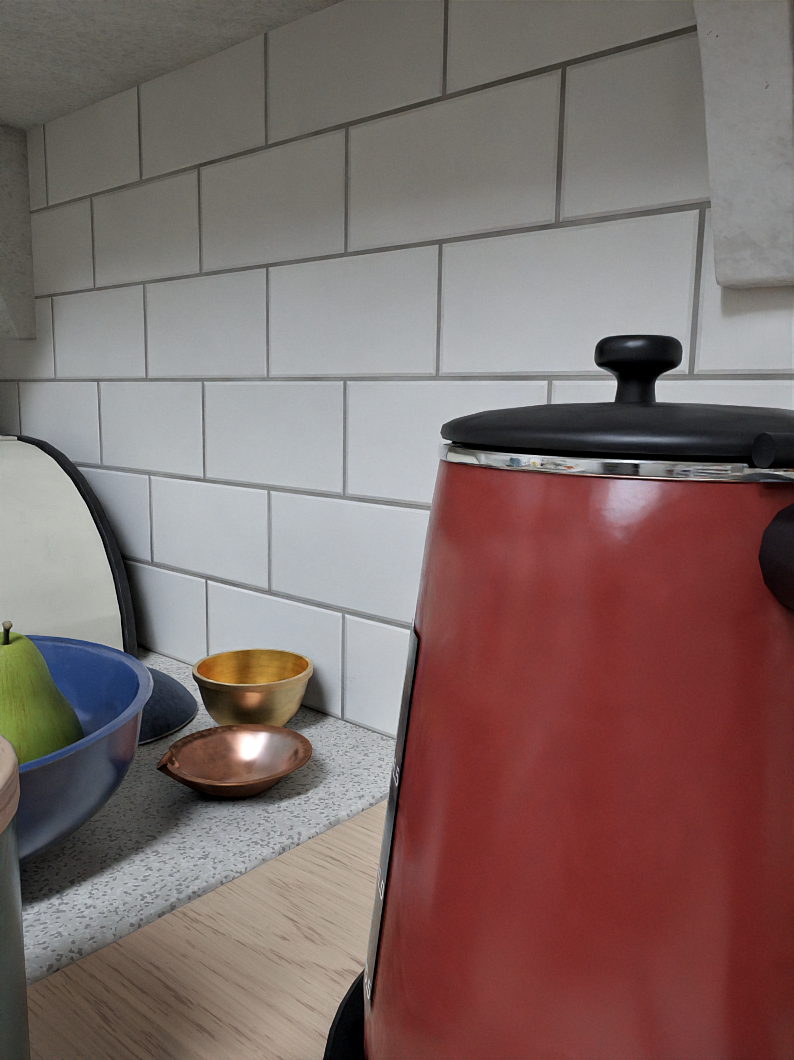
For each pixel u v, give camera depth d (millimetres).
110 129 695
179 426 676
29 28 564
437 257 491
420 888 210
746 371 384
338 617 578
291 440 590
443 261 489
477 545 197
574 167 429
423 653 218
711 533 170
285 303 580
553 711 181
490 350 474
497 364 472
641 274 412
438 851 204
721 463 169
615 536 175
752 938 173
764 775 172
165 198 656
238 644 655
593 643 177
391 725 556
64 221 757
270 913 366
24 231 793
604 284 425
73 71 637
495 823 190
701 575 170
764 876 173
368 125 514
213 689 528
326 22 528
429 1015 205
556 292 443
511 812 187
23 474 700
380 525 543
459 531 203
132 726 401
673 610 171
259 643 638
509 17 444
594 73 416
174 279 659
